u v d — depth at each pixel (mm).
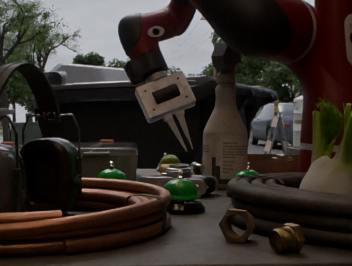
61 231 608
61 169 818
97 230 633
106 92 2258
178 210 860
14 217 601
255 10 963
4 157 669
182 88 1502
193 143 2210
